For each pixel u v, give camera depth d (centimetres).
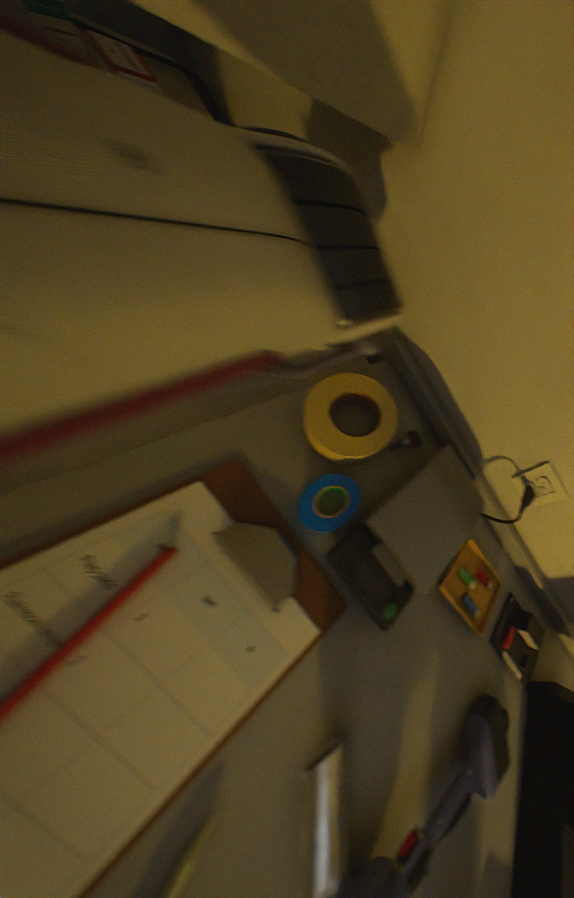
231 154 7.3
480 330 32.9
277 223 8.1
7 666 16.3
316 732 25.9
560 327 26.7
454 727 36.1
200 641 22.1
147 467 22.7
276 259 7.9
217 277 6.4
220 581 23.8
